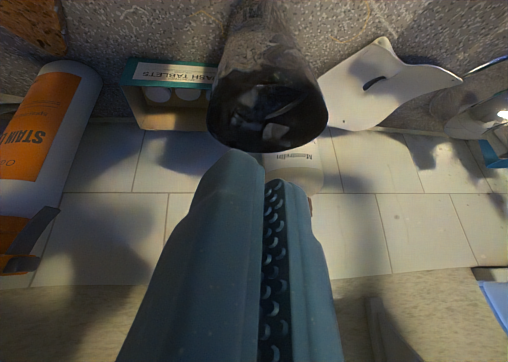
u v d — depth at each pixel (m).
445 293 0.301
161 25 0.215
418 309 0.288
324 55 0.257
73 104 0.228
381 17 0.215
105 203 0.296
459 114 0.290
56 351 0.230
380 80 0.286
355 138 0.391
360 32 0.229
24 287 0.244
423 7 0.210
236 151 0.059
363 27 0.224
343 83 0.294
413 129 0.410
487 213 0.358
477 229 0.342
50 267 0.255
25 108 0.215
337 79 0.283
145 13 0.205
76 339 0.236
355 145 0.384
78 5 0.200
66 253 0.264
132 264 0.268
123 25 0.214
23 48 0.237
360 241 0.313
